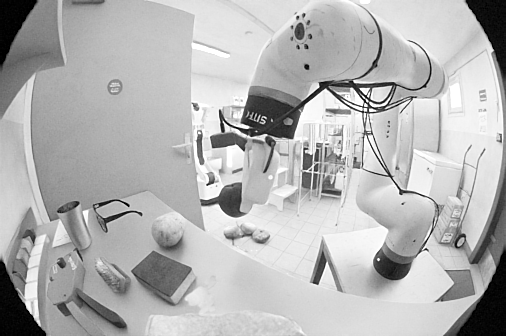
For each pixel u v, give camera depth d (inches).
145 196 22.77
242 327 5.30
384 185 15.75
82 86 17.17
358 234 21.24
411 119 76.15
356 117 162.99
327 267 44.43
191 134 41.38
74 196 18.32
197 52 88.26
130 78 25.53
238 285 9.01
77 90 16.47
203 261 11.16
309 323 5.70
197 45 74.23
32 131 9.08
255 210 87.72
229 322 5.50
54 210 13.92
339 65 5.04
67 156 16.93
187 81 37.56
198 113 96.07
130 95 26.53
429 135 68.11
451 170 37.38
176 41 31.88
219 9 47.08
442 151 59.29
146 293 7.15
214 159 143.06
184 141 39.90
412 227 10.15
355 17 3.39
